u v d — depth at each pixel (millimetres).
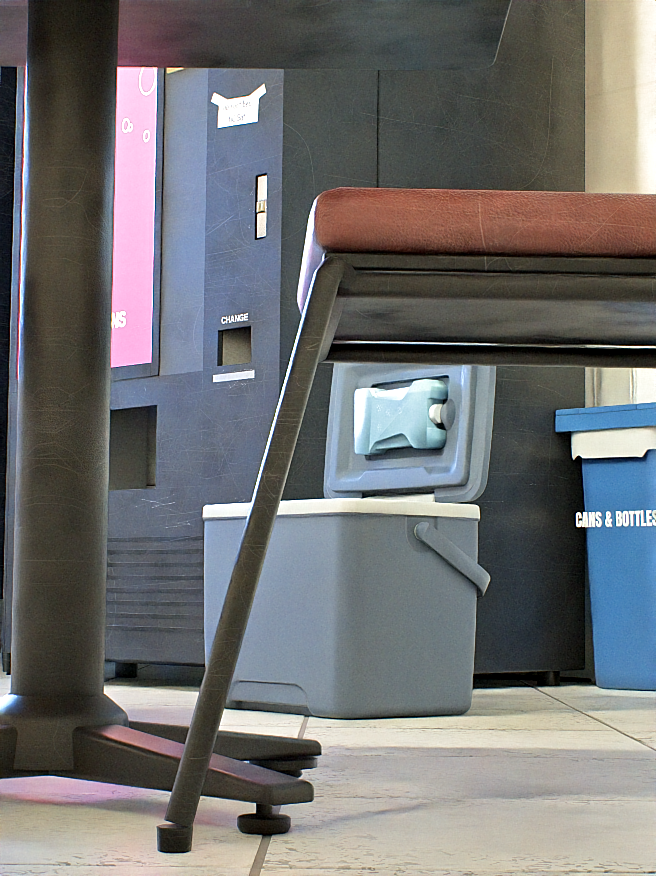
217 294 3079
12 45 1844
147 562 3161
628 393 3671
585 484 3414
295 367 1256
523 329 1580
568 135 3519
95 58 1503
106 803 1466
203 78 3144
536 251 1308
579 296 1297
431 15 1732
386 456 2799
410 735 2213
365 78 3133
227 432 3038
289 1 1696
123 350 3257
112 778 1392
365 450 2789
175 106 3193
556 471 3441
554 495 3433
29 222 1496
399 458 2762
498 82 3381
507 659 3315
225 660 1216
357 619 2460
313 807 1455
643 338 1626
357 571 2463
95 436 1483
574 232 1304
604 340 1642
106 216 1505
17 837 1260
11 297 3513
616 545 3356
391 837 1281
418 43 1821
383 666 2483
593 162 3780
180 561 3102
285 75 3000
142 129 3261
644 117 3695
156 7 1718
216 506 2684
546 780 1691
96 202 1495
